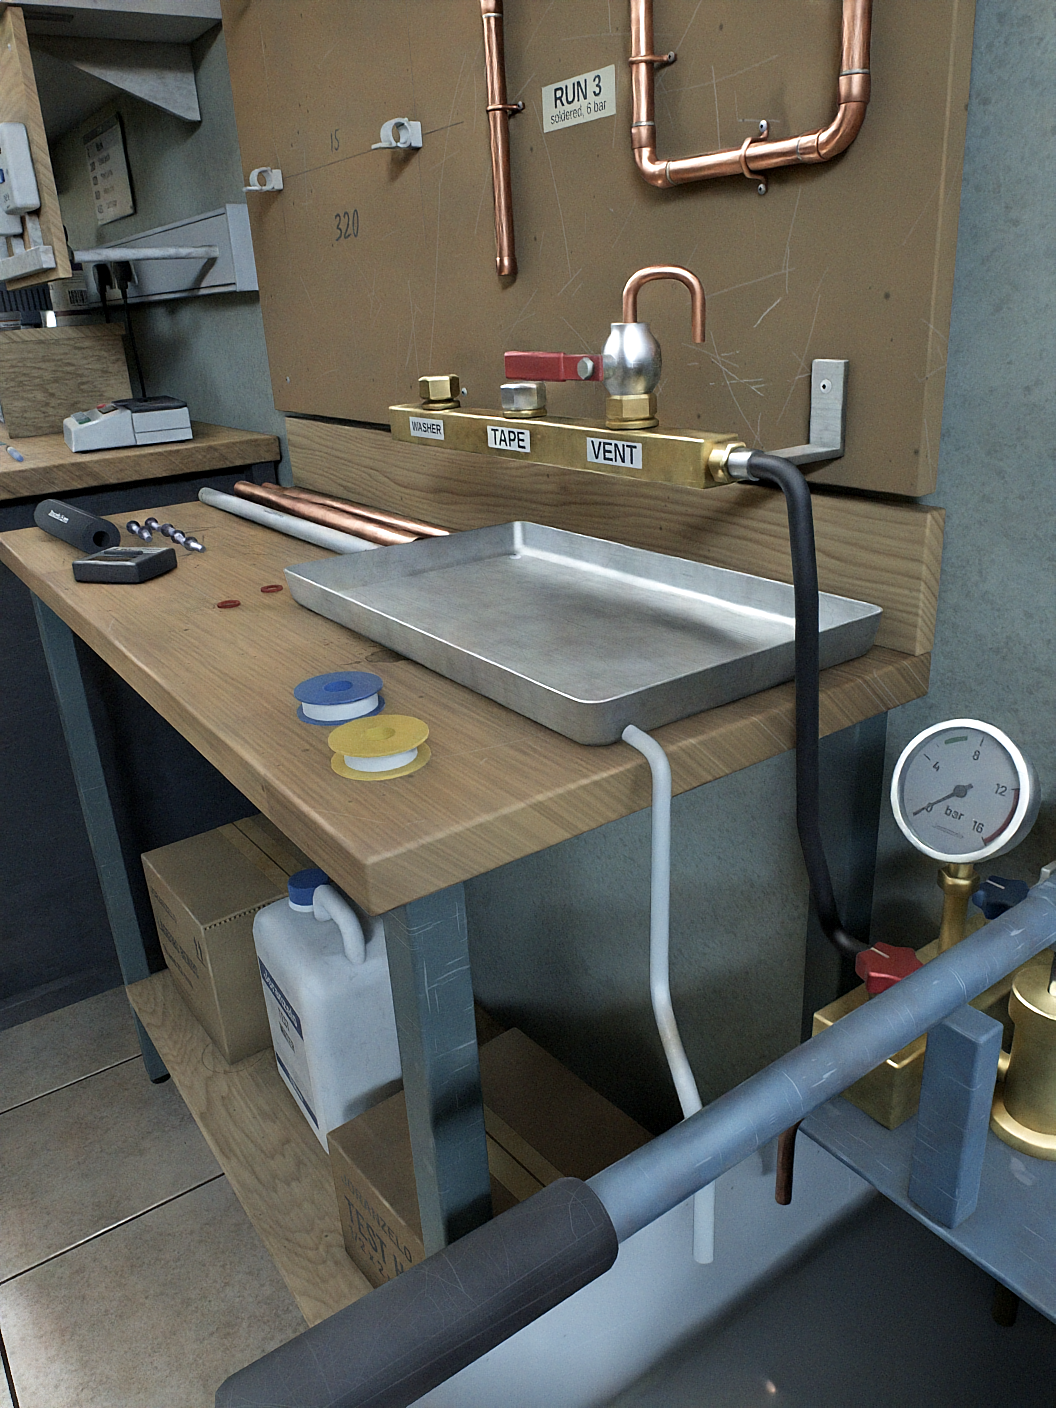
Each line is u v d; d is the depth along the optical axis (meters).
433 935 0.490
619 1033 1.085
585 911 1.079
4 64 1.198
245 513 1.157
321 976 1.011
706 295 0.680
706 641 0.671
